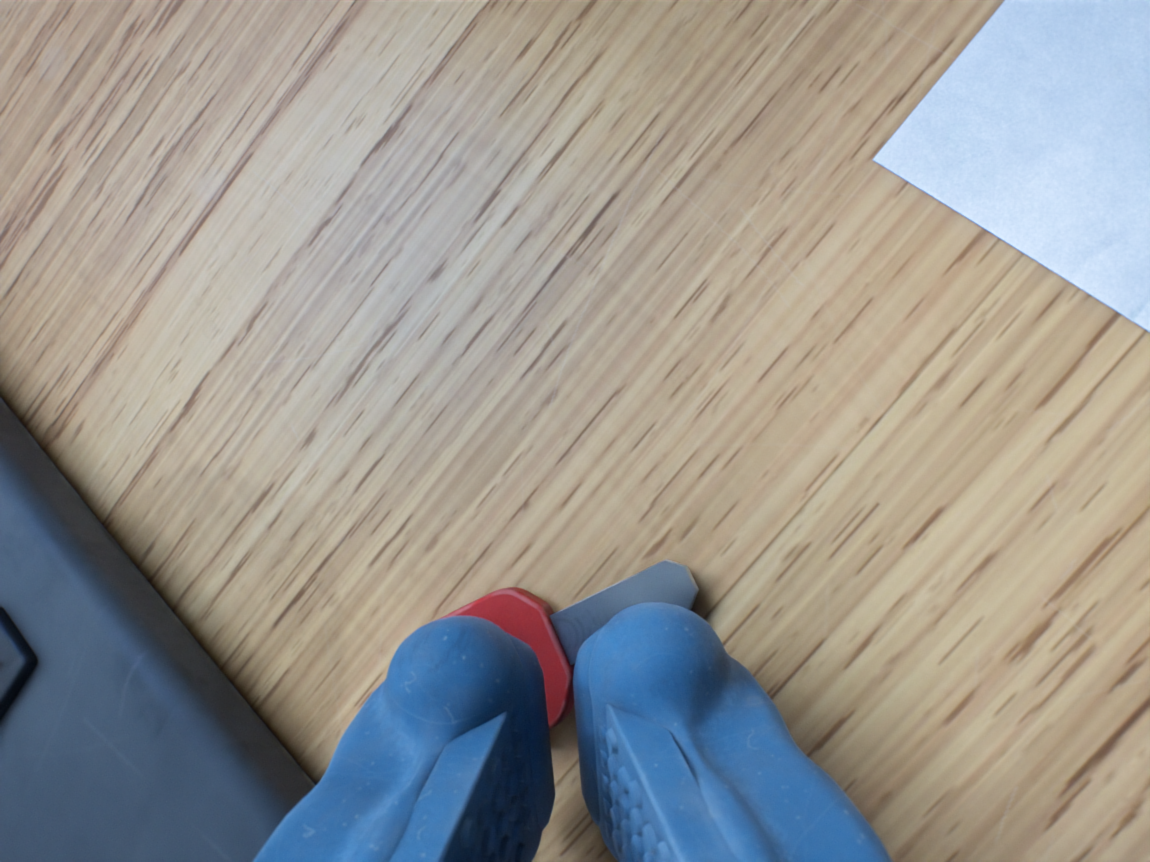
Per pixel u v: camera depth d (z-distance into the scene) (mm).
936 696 103
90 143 176
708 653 89
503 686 88
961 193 110
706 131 125
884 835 103
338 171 150
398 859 70
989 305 107
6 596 142
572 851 117
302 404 145
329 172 151
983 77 111
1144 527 98
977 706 101
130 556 155
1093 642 98
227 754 122
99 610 134
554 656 116
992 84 111
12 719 138
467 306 136
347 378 143
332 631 137
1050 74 108
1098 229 104
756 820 72
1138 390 100
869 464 110
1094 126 105
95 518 153
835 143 118
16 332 176
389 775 83
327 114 153
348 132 151
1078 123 106
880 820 103
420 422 136
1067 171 106
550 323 130
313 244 150
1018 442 104
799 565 111
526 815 96
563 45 137
